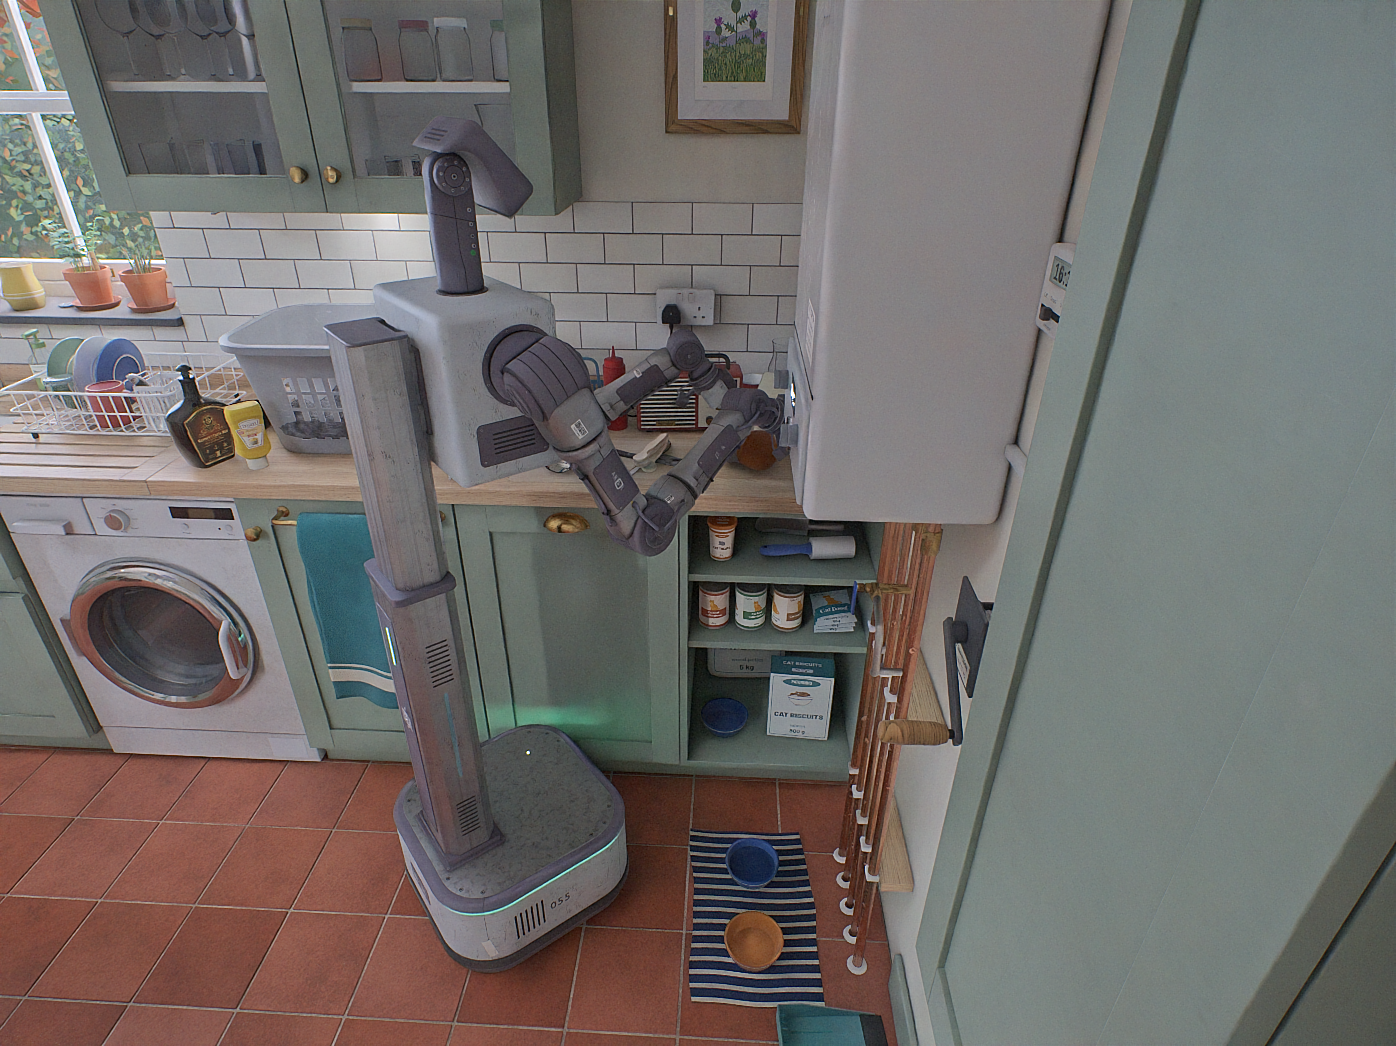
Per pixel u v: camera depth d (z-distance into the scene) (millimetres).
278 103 1631
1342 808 305
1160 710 448
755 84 1848
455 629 1428
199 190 1723
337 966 1728
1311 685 323
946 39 850
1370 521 296
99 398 1906
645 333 2146
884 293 981
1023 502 641
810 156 1187
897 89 875
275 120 1647
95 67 1621
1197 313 423
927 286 974
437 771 1531
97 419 1936
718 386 1647
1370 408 307
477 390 1192
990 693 706
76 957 1745
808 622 1985
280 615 1934
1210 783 400
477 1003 1660
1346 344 320
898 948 1682
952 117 885
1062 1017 561
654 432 1988
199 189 1722
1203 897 390
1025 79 863
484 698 2047
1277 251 363
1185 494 430
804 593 2097
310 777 2196
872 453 1085
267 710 2138
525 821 1744
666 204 1984
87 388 1917
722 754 2114
